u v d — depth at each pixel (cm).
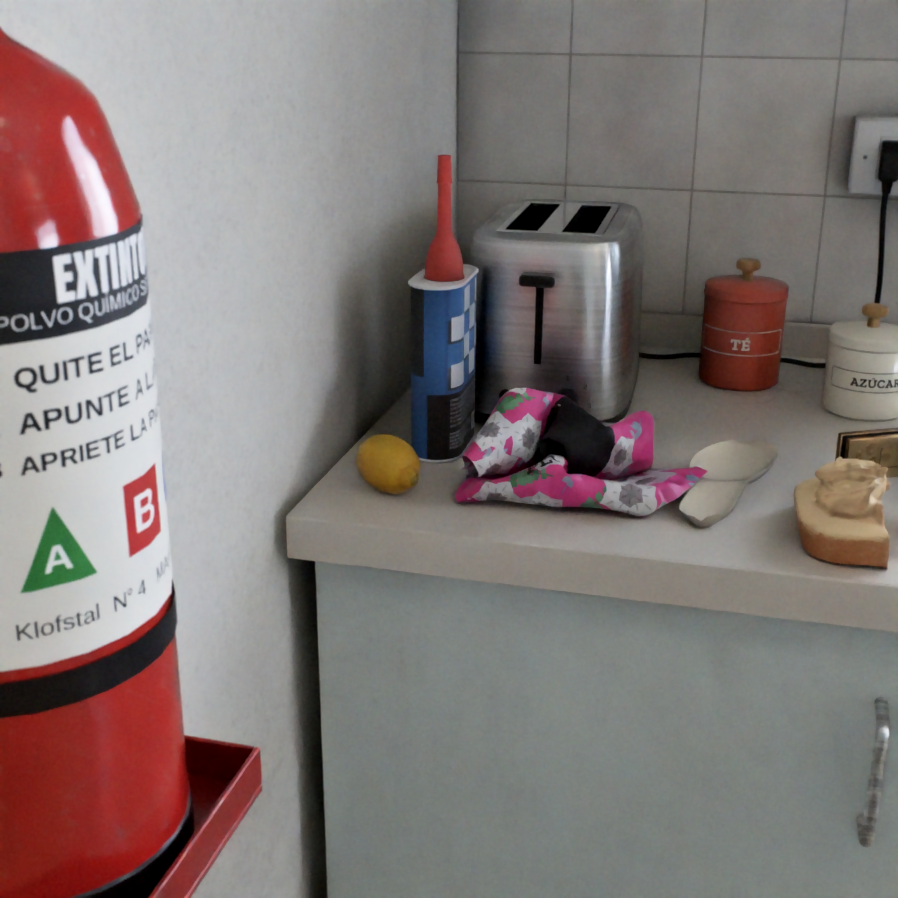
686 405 129.1
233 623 96.2
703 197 143.6
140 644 50.3
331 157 107.6
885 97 135.0
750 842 103.4
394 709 108.2
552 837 108.5
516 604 101.5
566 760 105.4
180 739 55.4
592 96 143.0
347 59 109.2
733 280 133.2
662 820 105.0
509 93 145.3
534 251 115.2
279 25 93.9
